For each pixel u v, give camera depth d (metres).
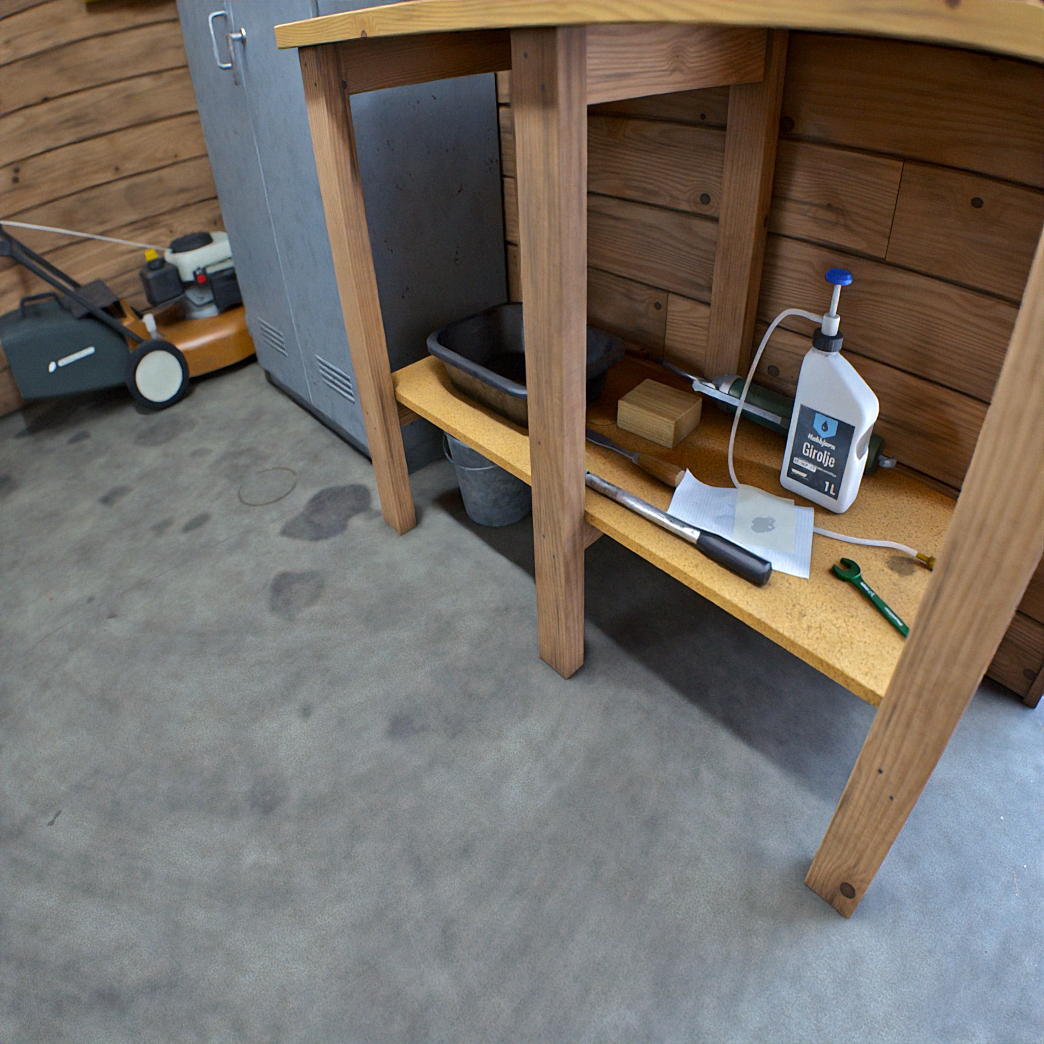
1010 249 0.789
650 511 0.907
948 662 0.547
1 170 1.749
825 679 1.077
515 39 0.636
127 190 2.062
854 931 0.773
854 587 0.803
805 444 0.900
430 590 1.288
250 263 1.720
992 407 0.441
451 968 0.774
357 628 1.219
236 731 1.051
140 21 1.876
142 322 1.865
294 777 0.984
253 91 1.311
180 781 0.980
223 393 2.014
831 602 0.785
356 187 1.051
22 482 1.689
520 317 1.341
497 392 1.125
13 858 0.871
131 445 1.801
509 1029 0.720
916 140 0.824
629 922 0.807
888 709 0.617
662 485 0.987
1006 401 0.432
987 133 0.752
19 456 1.805
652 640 1.163
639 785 0.952
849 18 0.387
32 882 0.845
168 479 1.649
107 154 1.971
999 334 0.842
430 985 0.759
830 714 1.024
